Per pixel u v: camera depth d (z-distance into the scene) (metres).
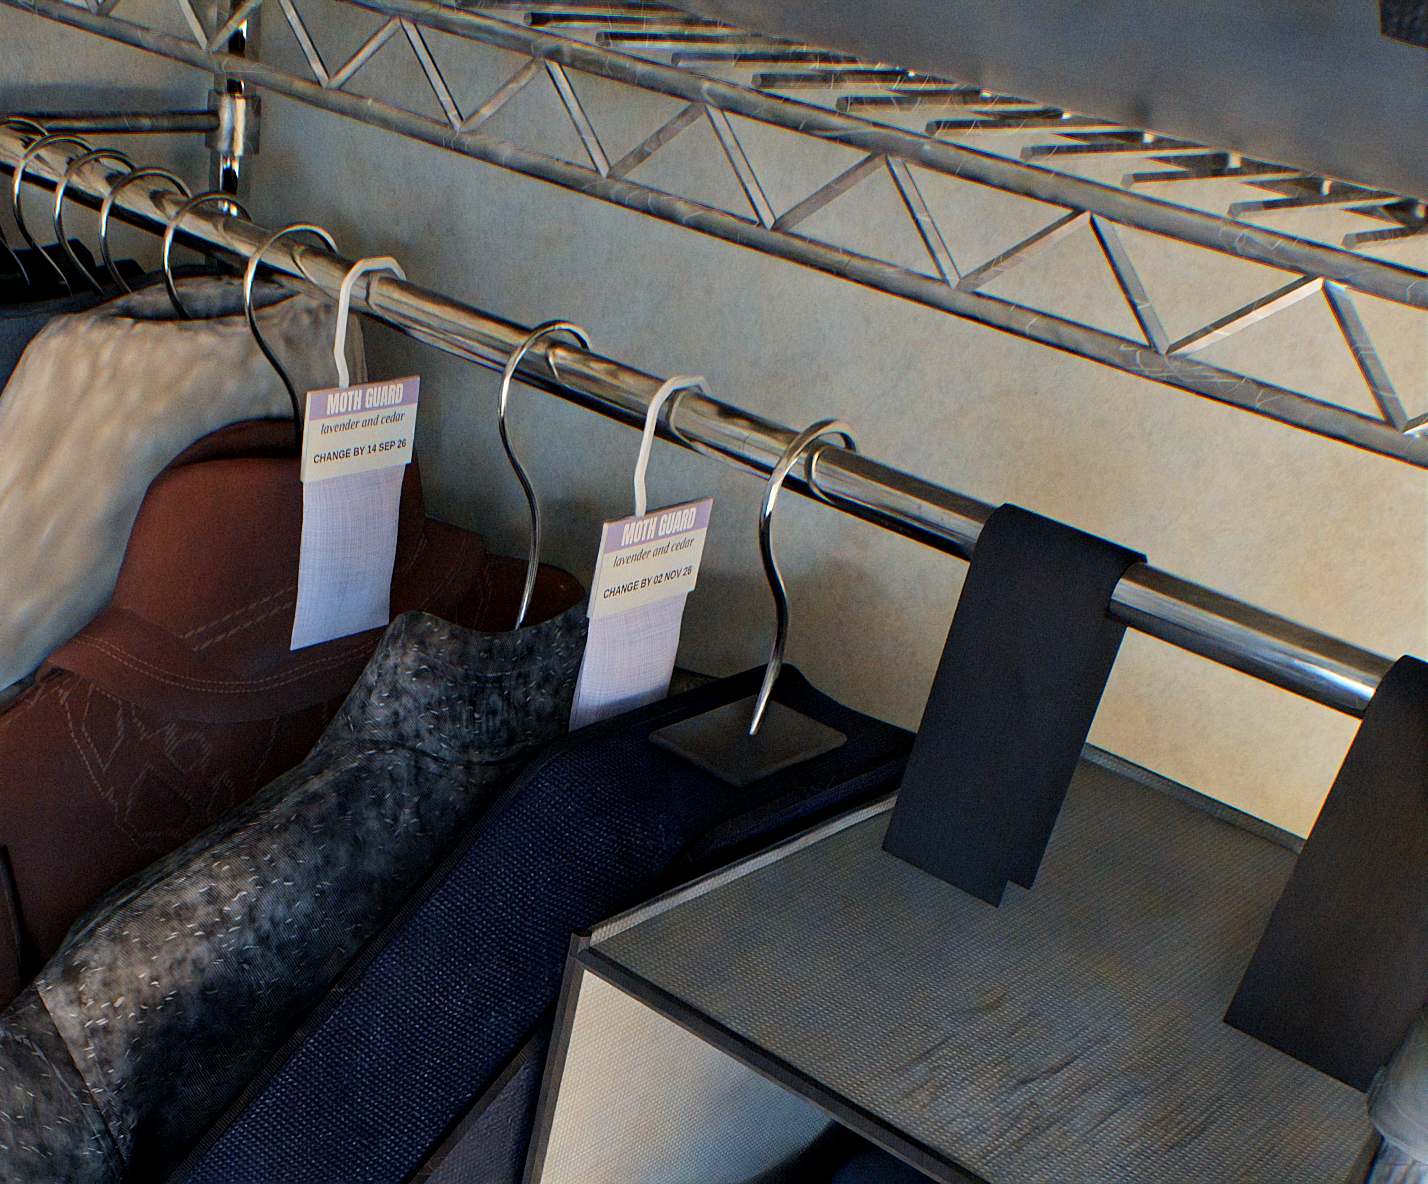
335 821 0.698
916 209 0.399
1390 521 0.777
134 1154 0.685
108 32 0.545
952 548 0.597
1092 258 0.821
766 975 0.580
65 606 0.804
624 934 0.588
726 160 0.924
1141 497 0.845
